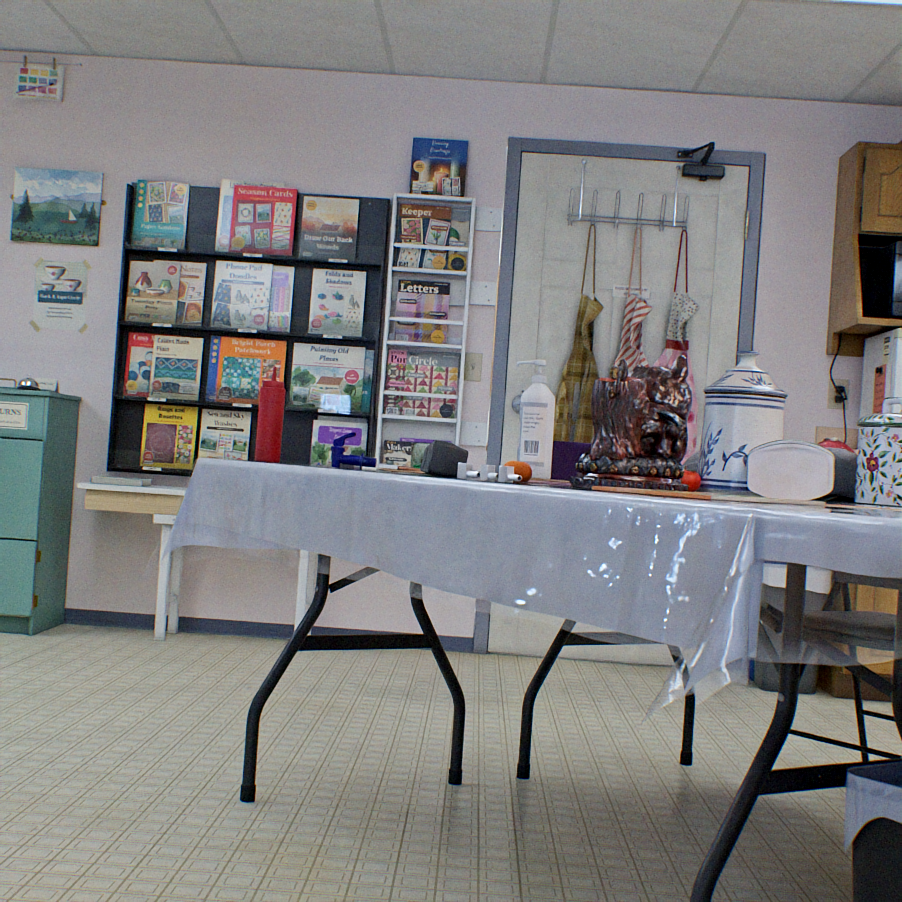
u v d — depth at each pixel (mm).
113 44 5691
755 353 2647
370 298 5826
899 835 1945
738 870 2842
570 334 5812
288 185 5852
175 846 2738
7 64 5885
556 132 5826
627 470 2341
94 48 5769
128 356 5825
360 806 3149
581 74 5658
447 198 5735
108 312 5866
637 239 5807
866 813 1978
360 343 5825
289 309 5806
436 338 5776
